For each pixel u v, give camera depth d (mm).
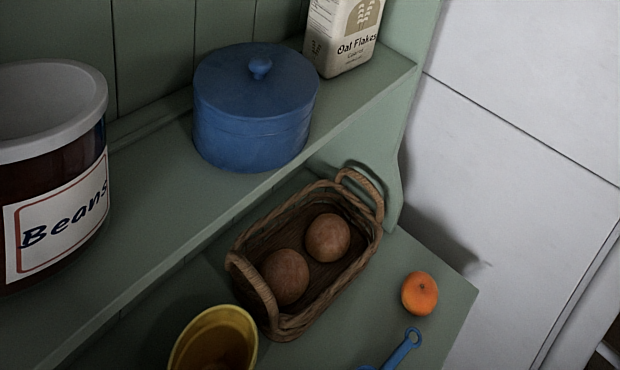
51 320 372
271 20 685
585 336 846
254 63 509
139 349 685
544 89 756
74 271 397
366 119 857
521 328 924
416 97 912
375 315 777
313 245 815
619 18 663
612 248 778
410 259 873
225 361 676
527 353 933
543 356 928
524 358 941
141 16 502
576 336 857
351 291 800
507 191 853
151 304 728
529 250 862
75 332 367
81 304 380
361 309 780
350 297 792
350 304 782
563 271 834
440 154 918
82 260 404
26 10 408
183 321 717
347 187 941
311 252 817
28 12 410
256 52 560
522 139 805
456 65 838
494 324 961
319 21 637
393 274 841
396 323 774
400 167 990
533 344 918
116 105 527
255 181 499
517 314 920
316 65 664
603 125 719
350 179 929
